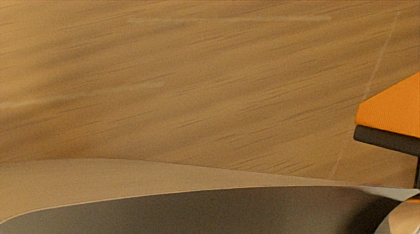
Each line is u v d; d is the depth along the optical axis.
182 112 0.169
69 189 0.066
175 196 0.055
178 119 0.168
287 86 0.181
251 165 0.176
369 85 0.191
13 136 0.153
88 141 0.159
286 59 0.181
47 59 0.156
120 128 0.163
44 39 0.156
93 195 0.058
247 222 0.058
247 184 0.061
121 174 0.083
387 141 0.071
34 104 0.155
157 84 0.167
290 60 0.182
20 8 0.155
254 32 0.178
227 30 0.175
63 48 0.158
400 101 0.069
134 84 0.164
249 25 0.177
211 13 0.173
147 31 0.166
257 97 0.177
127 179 0.074
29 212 0.051
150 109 0.166
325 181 0.071
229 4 0.175
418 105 0.066
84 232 0.052
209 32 0.173
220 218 0.057
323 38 0.186
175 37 0.169
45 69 0.156
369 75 0.191
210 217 0.056
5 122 0.152
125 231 0.053
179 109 0.169
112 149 0.162
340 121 0.187
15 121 0.153
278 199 0.059
